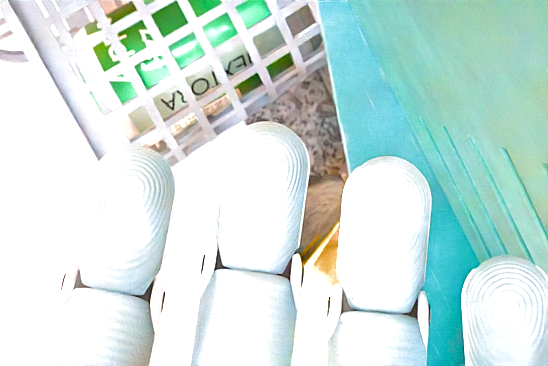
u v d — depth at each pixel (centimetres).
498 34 20.8
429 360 39.0
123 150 14.2
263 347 14.1
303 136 62.8
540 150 22.3
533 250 28.3
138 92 40.1
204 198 65.0
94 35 39.6
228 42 40.5
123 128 43.7
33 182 63.7
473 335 12.3
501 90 22.8
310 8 41.4
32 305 65.1
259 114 62.3
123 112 40.1
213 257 14.8
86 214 14.2
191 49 42.7
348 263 13.9
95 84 39.8
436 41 26.4
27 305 65.1
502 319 12.0
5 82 62.5
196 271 65.8
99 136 40.1
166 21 42.8
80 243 14.2
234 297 14.2
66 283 14.3
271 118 62.4
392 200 13.4
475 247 37.6
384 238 13.5
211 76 43.3
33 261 64.6
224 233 14.6
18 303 65.0
